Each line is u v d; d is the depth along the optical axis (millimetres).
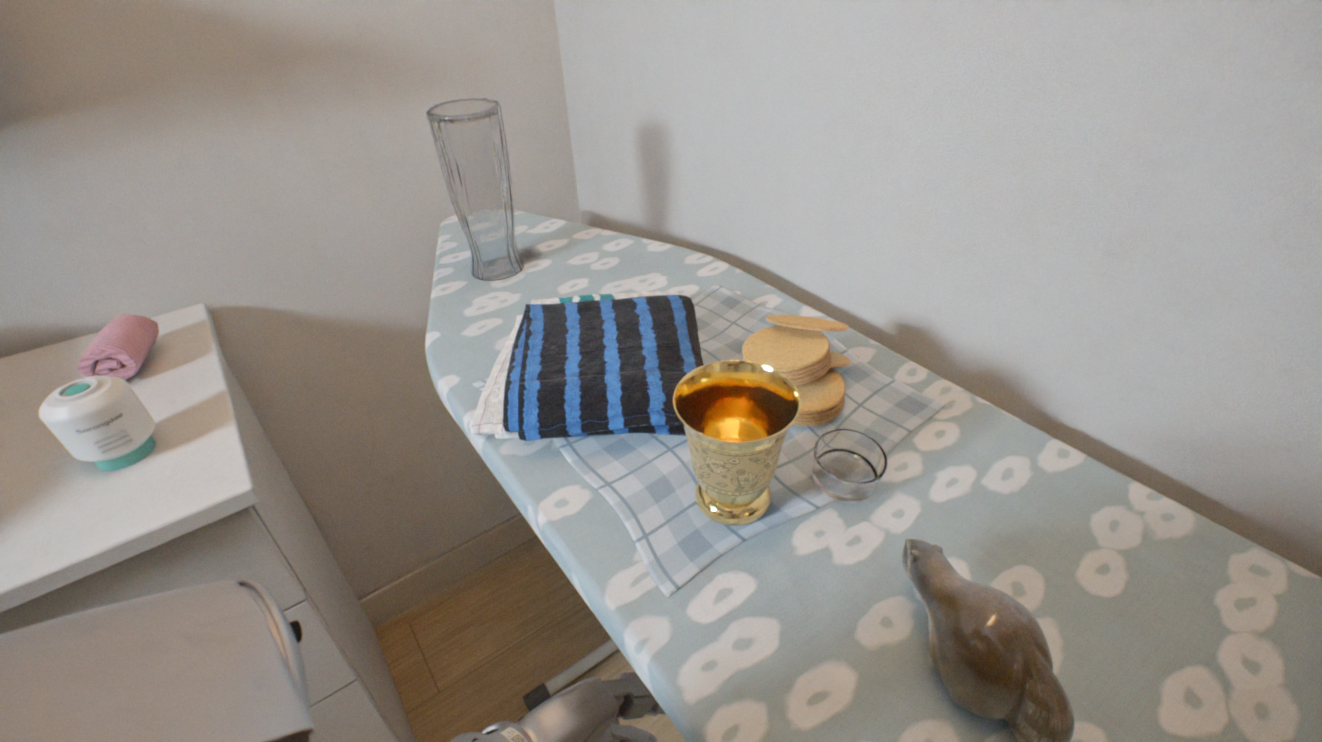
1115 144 461
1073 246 510
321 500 1170
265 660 157
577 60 1022
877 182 642
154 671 145
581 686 477
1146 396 508
